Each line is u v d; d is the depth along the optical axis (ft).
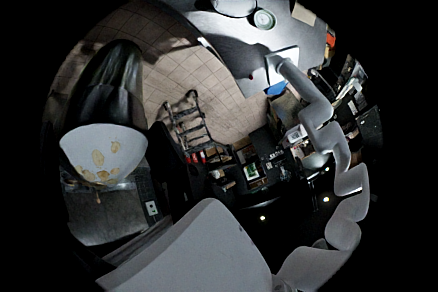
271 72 1.178
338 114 4.333
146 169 3.283
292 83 1.017
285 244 3.856
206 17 0.389
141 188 4.905
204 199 0.205
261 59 0.984
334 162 6.782
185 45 2.313
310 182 7.704
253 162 18.462
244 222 10.078
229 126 9.612
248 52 0.868
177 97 4.589
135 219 3.754
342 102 3.126
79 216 1.335
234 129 10.632
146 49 1.875
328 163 7.652
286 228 5.402
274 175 11.415
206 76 3.977
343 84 1.470
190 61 3.028
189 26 1.359
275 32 0.521
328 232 0.283
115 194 3.511
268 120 10.244
